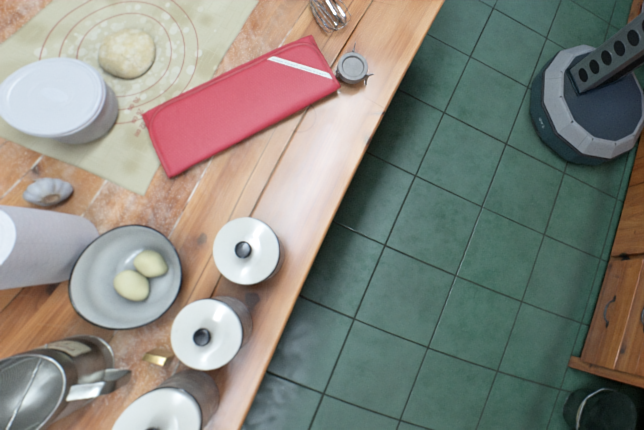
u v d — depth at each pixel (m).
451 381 1.732
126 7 0.867
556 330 1.971
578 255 2.124
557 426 1.829
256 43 0.972
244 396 0.756
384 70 1.078
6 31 0.768
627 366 1.567
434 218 1.919
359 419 1.551
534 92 2.180
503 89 2.231
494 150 2.119
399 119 1.987
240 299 0.811
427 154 1.990
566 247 2.112
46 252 0.590
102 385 0.595
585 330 2.022
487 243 1.974
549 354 1.923
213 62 0.919
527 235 2.057
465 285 1.882
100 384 0.594
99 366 0.647
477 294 1.889
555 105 2.049
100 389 0.593
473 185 2.029
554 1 2.522
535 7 2.458
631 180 2.211
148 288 0.726
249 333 0.765
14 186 0.708
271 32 0.994
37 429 0.548
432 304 1.805
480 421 1.720
